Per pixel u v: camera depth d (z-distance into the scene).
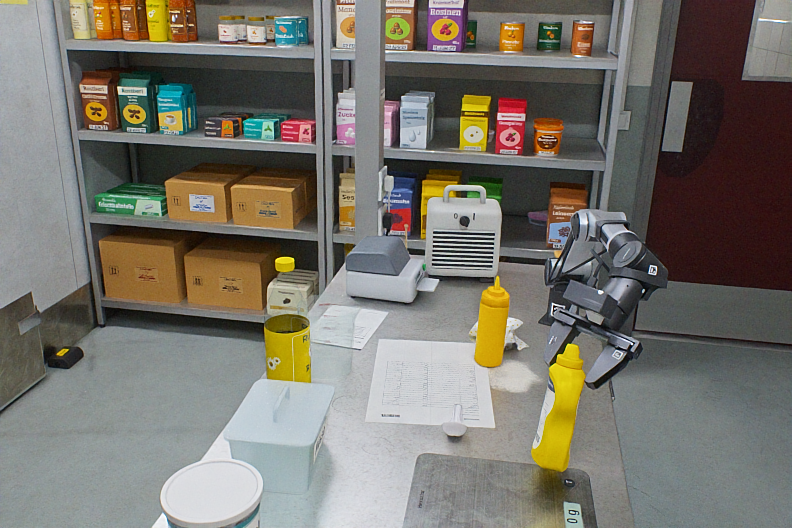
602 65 2.770
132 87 3.181
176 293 3.519
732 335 3.610
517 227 3.363
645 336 3.662
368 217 2.046
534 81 3.317
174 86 3.180
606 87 3.232
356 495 1.118
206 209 3.335
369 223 2.052
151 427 2.812
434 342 1.614
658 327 3.667
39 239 3.149
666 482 2.556
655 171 3.348
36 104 3.058
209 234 3.899
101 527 2.285
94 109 3.263
